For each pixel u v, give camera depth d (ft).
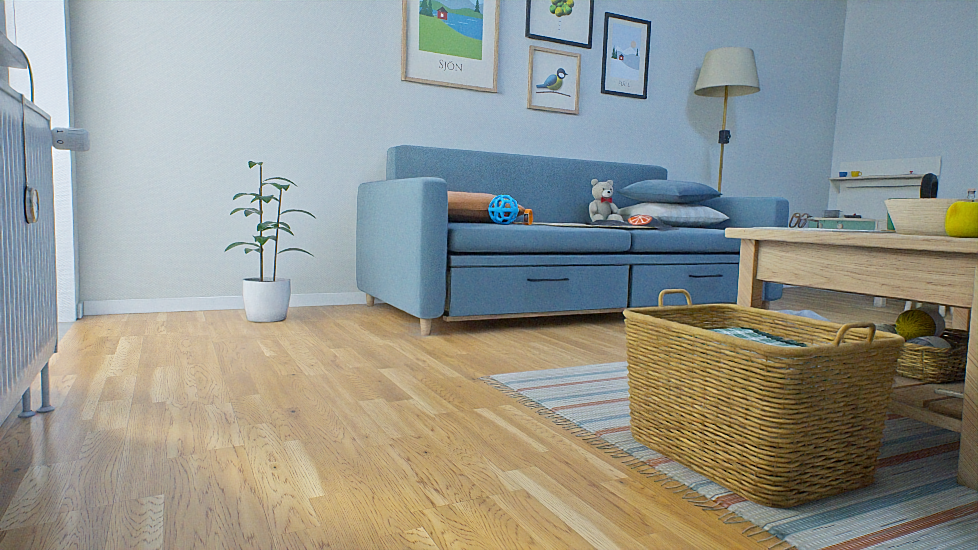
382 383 5.690
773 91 14.324
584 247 8.677
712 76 12.245
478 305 8.041
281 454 4.015
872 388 3.657
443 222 7.666
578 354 7.131
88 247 8.549
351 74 9.927
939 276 4.009
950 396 4.263
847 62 15.143
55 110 7.848
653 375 4.160
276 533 3.060
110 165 8.574
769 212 10.467
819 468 3.529
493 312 8.153
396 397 5.283
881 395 3.710
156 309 8.953
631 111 12.539
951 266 3.949
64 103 7.882
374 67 10.083
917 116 13.778
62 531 3.048
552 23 11.497
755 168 14.306
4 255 3.191
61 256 8.014
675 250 9.491
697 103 13.317
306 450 4.090
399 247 8.105
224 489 3.511
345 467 3.842
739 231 5.184
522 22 11.229
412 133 10.479
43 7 7.708
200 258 9.182
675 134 13.123
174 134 8.883
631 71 12.425
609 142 12.364
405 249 7.902
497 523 3.216
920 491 3.779
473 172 10.428
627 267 9.111
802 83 14.734
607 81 12.184
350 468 3.830
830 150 15.424
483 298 8.065
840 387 3.496
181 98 8.882
